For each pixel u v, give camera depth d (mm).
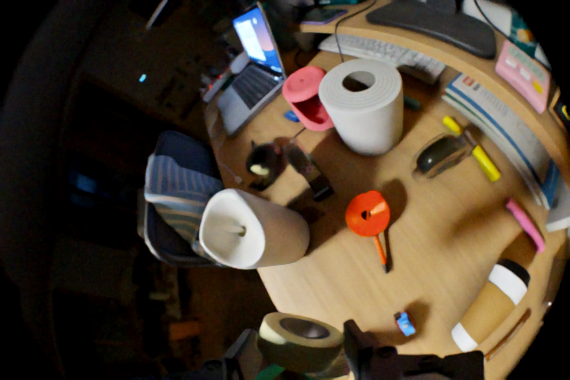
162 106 1628
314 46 390
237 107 462
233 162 405
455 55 80
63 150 927
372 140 185
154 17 204
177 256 238
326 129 269
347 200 225
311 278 217
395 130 171
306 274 223
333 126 265
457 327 68
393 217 183
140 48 974
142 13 668
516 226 59
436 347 80
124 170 1817
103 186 2537
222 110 521
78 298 927
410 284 142
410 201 175
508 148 76
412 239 160
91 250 1711
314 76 209
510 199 70
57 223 1154
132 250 2111
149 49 1049
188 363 1192
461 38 62
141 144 2127
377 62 148
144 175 2091
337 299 186
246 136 410
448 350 65
